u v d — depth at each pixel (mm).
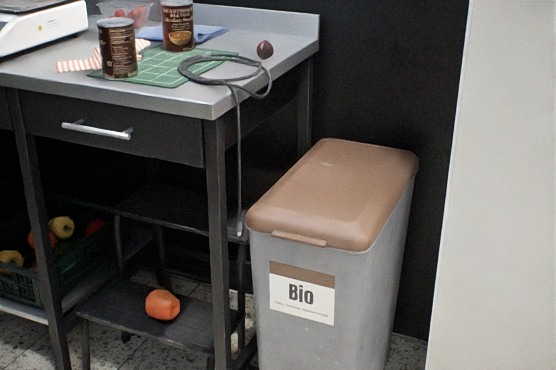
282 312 1489
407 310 2009
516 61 1320
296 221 1378
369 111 1809
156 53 1591
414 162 1672
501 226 1467
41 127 1521
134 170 2230
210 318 1772
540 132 1355
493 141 1401
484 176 1438
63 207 2438
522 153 1386
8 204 2311
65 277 1893
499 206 1451
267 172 2019
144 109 1382
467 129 1413
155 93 1328
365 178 1549
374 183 1525
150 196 1929
